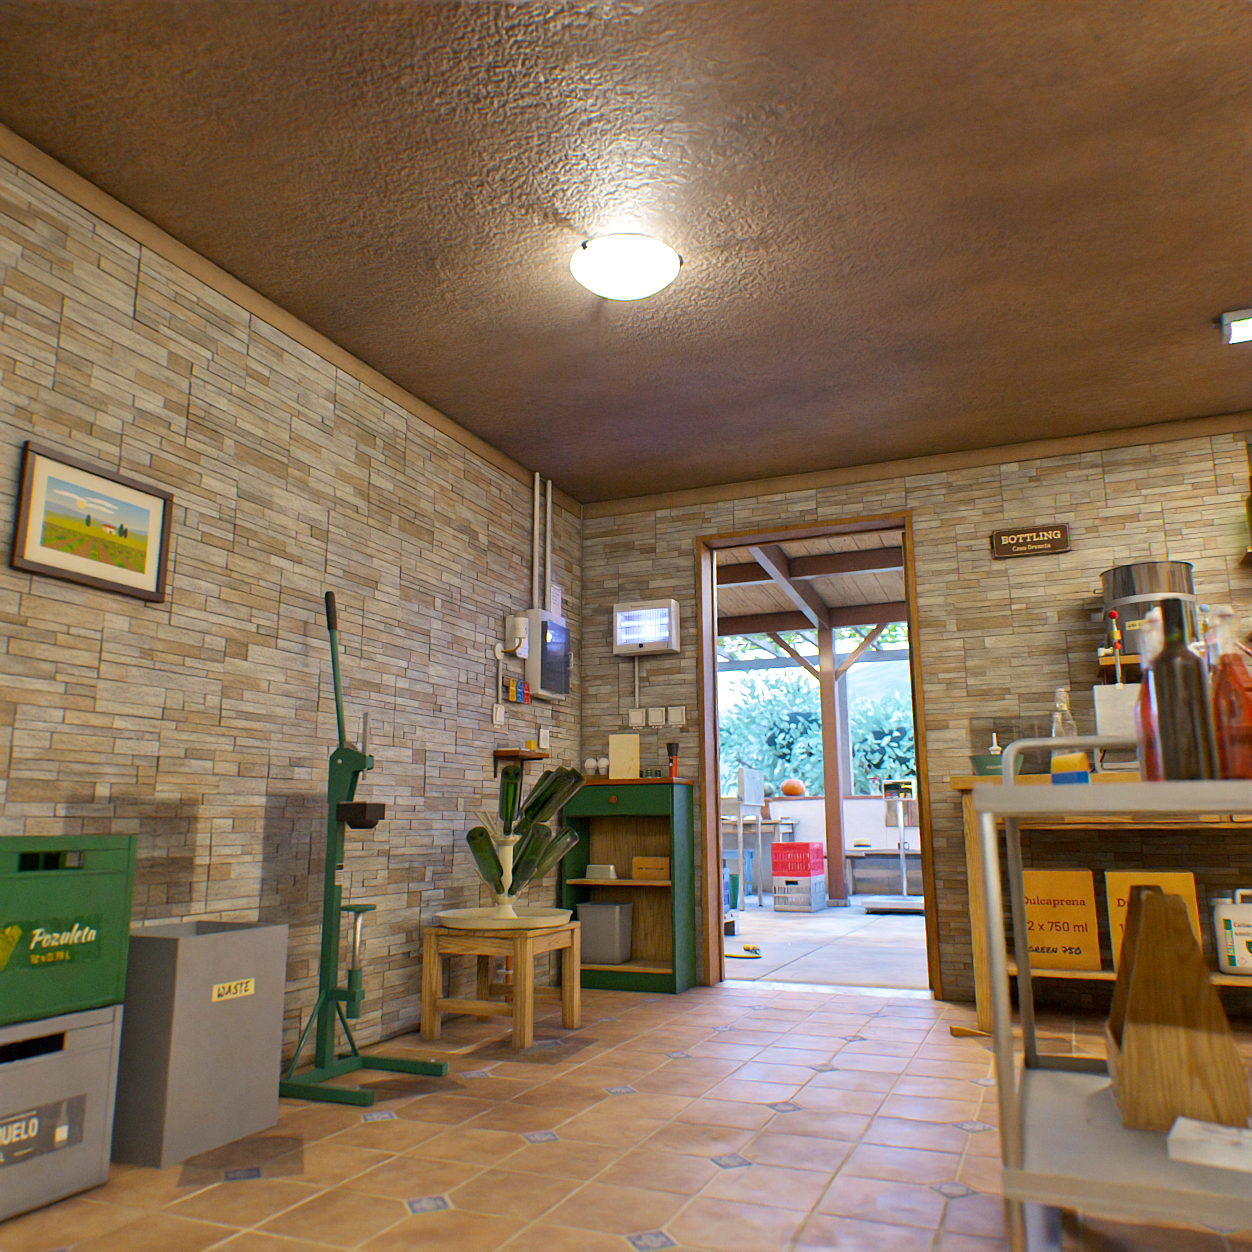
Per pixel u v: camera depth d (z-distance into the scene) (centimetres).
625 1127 236.7
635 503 502.9
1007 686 419.0
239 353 299.2
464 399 387.0
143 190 259.3
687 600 482.3
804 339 340.7
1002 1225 177.6
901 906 787.6
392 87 223.7
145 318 268.1
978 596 429.8
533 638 444.8
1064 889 352.5
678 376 368.2
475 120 234.3
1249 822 324.3
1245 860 375.1
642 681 483.8
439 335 336.5
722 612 949.0
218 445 288.5
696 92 225.7
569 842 458.7
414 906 356.5
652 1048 320.7
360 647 340.1
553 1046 324.4
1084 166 251.8
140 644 258.1
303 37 209.4
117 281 261.3
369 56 214.6
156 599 261.3
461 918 333.6
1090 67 218.9
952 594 434.6
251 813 288.9
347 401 344.5
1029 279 303.9
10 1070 184.3
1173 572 373.8
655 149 244.6
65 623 238.8
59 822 233.6
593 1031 347.9
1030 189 260.8
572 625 493.3
